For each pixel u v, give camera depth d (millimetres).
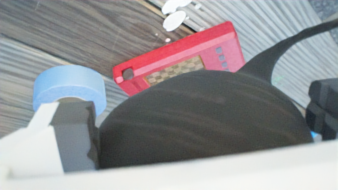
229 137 75
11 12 273
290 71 468
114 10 300
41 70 352
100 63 364
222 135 75
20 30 294
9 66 334
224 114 80
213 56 355
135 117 86
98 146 85
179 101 85
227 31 335
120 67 368
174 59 348
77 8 288
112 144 84
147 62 356
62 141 70
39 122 70
